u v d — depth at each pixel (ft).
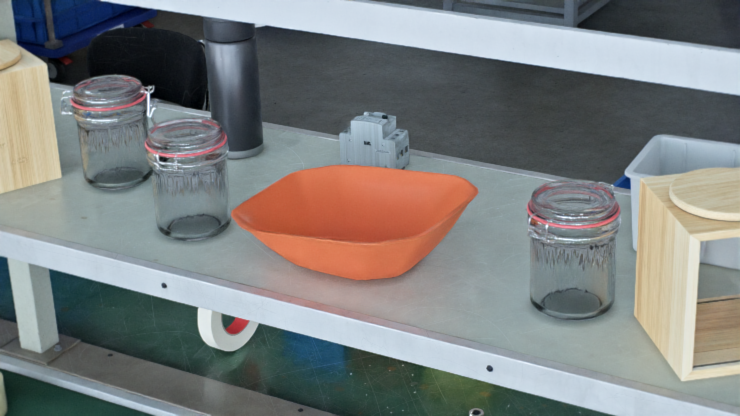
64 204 6.117
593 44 5.194
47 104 6.225
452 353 4.973
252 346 7.235
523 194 6.052
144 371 6.977
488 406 6.672
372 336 5.122
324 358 7.107
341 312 5.184
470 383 6.855
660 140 5.699
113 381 6.904
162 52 11.536
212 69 6.353
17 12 17.930
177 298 5.533
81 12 18.339
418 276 5.423
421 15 5.502
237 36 6.268
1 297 7.794
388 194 5.726
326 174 5.835
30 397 6.875
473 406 6.676
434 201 5.618
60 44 17.853
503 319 5.109
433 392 6.795
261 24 6.352
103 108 6.041
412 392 6.801
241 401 6.707
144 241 5.771
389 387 6.848
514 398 6.725
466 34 5.436
